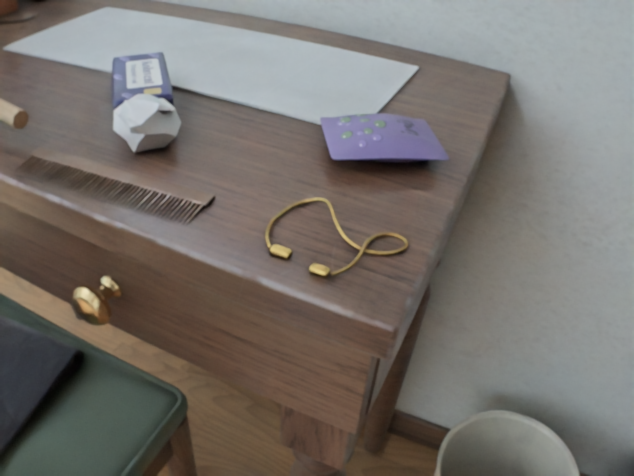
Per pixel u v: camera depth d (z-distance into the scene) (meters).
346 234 0.352
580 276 0.739
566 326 0.792
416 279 0.323
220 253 0.327
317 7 0.691
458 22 0.630
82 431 0.522
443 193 0.400
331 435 0.452
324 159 0.424
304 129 0.462
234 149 0.426
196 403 1.102
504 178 0.713
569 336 0.799
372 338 0.300
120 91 0.441
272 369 0.377
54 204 0.360
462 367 0.922
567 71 0.606
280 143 0.439
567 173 0.672
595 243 0.704
